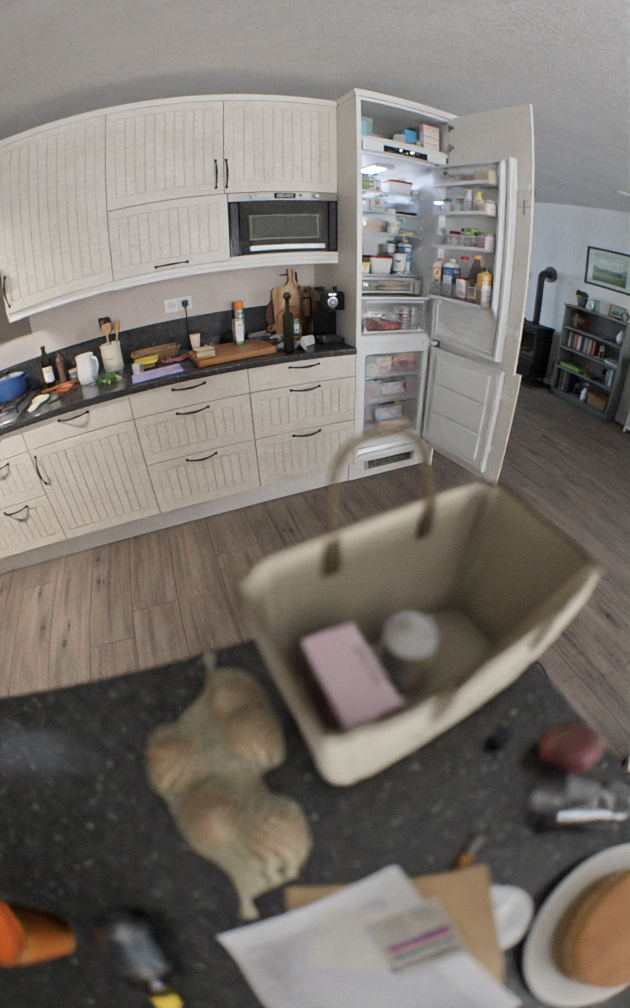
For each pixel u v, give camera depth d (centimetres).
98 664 139.9
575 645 144.8
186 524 219.7
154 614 165.4
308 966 17.0
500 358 176.8
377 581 47.6
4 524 159.8
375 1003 12.5
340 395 209.7
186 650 150.7
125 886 23.2
